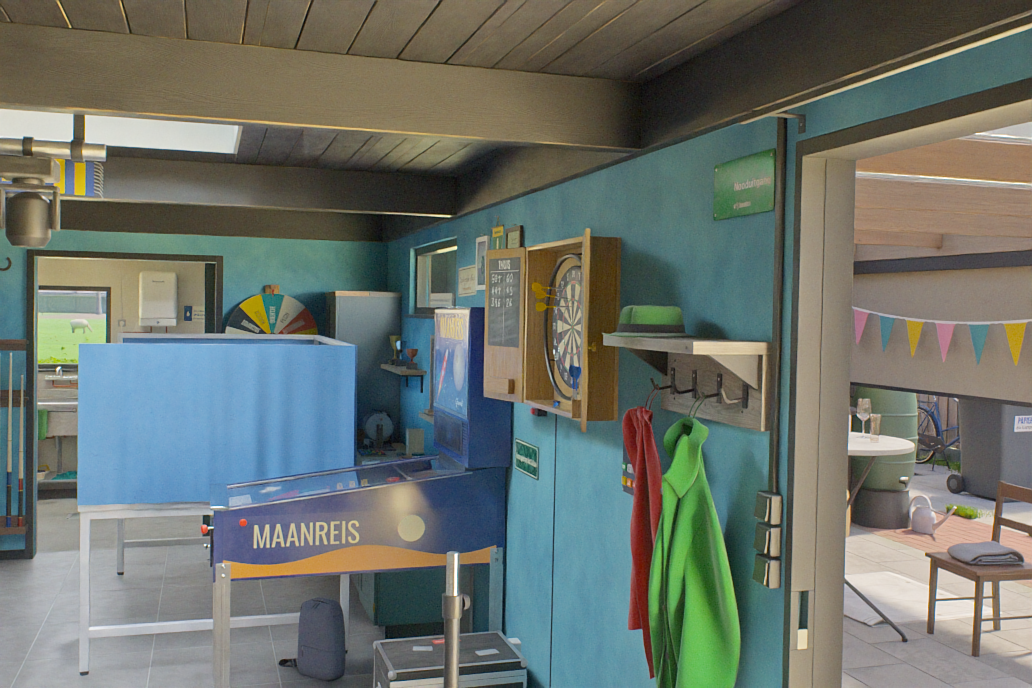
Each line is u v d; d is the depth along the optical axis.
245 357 4.875
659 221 3.040
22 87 2.528
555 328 3.778
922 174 3.592
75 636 5.277
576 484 3.695
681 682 2.510
